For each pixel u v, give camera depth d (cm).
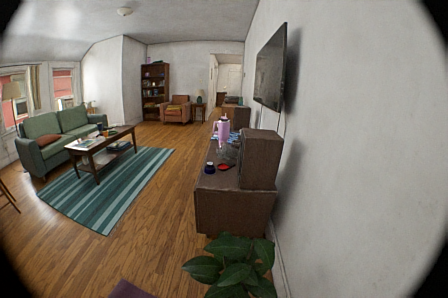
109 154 169.9
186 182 160.2
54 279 29.9
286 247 64.5
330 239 35.1
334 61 39.3
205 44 370.6
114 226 89.7
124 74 303.6
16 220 42.3
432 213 6.9
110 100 315.3
